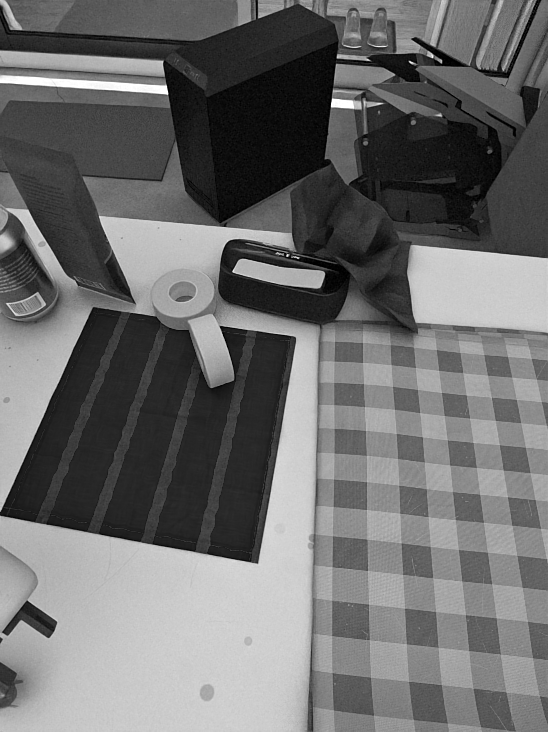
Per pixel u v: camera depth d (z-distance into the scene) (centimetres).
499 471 43.8
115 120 192.3
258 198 165.4
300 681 35.8
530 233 112.9
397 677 35.3
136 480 43.4
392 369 48.8
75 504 42.2
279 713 34.8
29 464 44.1
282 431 46.2
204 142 138.0
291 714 34.8
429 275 56.5
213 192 151.8
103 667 36.1
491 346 50.5
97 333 51.6
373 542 40.5
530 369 49.1
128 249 58.0
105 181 174.5
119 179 175.2
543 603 38.2
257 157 151.2
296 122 151.7
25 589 27.5
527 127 119.3
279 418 46.8
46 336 51.4
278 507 42.5
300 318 51.9
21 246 44.9
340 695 34.4
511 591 38.6
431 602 38.2
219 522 41.6
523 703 34.3
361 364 49.2
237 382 48.7
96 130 188.8
